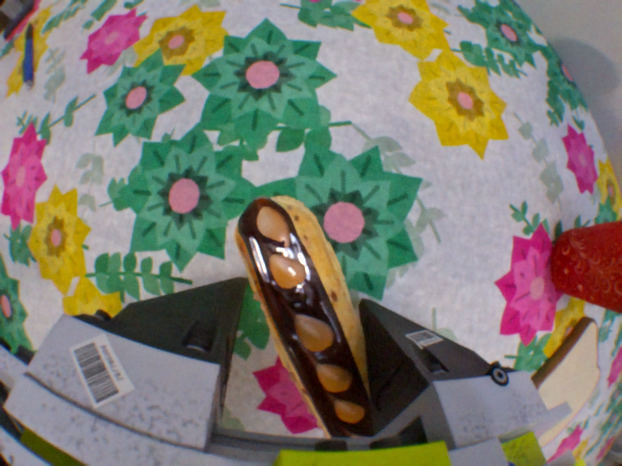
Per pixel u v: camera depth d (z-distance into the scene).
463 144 0.150
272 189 0.141
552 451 0.158
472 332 0.148
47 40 0.124
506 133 0.154
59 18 0.125
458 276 0.148
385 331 0.094
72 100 0.129
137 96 0.135
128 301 0.132
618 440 0.169
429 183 0.148
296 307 0.097
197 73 0.138
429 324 0.146
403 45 0.149
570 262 0.133
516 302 0.152
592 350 0.147
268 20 0.142
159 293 0.134
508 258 0.152
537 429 0.054
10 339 0.117
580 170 0.162
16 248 0.122
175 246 0.136
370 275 0.144
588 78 0.146
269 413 0.137
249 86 0.141
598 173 0.165
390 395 0.079
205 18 0.139
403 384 0.074
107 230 0.132
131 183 0.134
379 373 0.091
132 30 0.134
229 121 0.139
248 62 0.141
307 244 0.103
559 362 0.142
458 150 0.150
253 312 0.138
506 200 0.152
